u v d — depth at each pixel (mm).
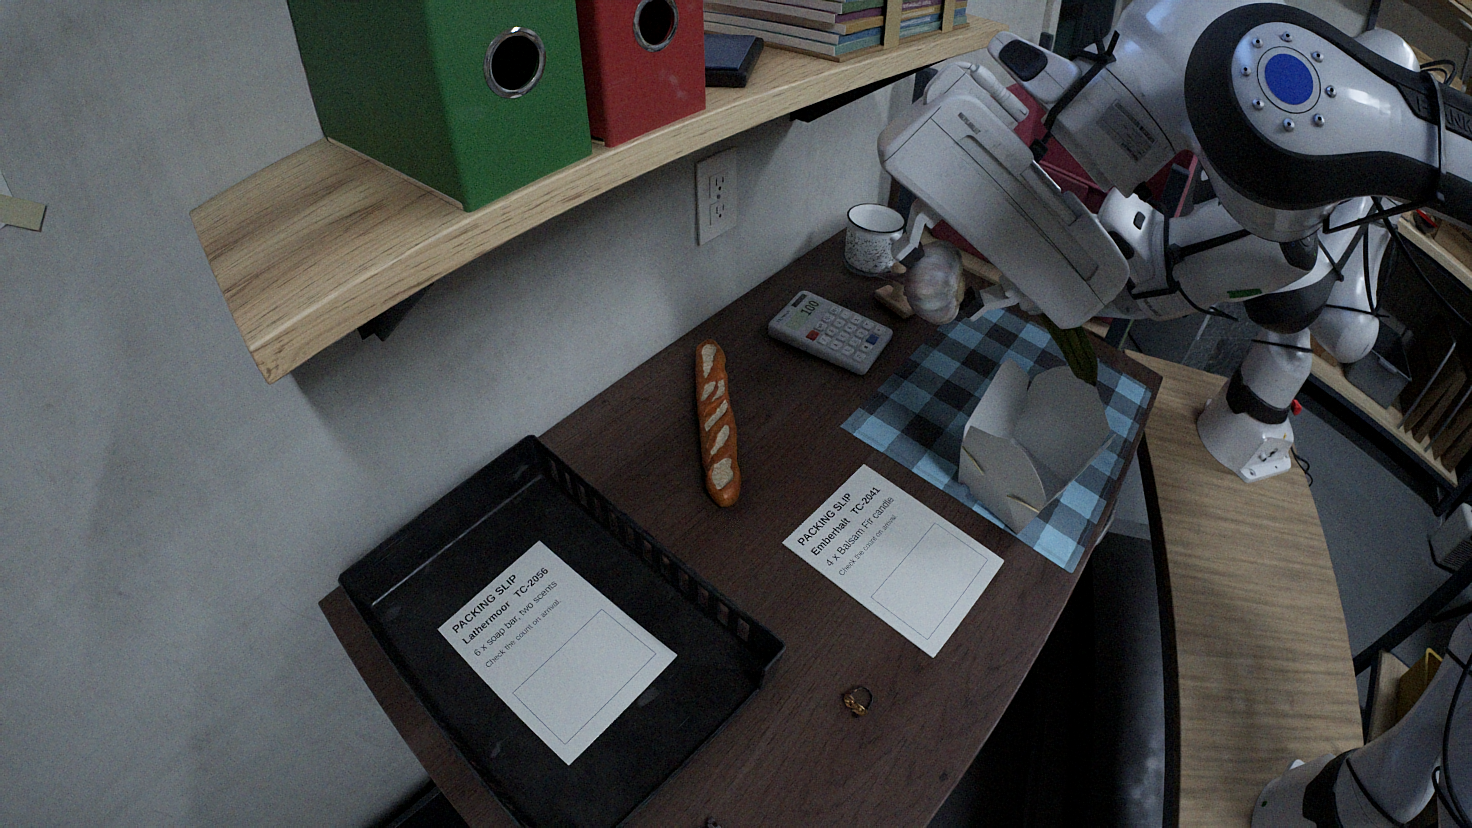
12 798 302
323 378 494
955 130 336
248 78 320
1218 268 391
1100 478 676
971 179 356
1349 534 1356
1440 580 1150
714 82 381
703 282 846
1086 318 406
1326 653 586
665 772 483
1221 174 218
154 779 476
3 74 171
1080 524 635
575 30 262
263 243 279
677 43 310
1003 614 571
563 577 612
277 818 674
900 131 349
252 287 249
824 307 872
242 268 263
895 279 453
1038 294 403
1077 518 640
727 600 530
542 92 269
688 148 354
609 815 457
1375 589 1204
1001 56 333
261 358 224
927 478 689
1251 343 1641
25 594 308
